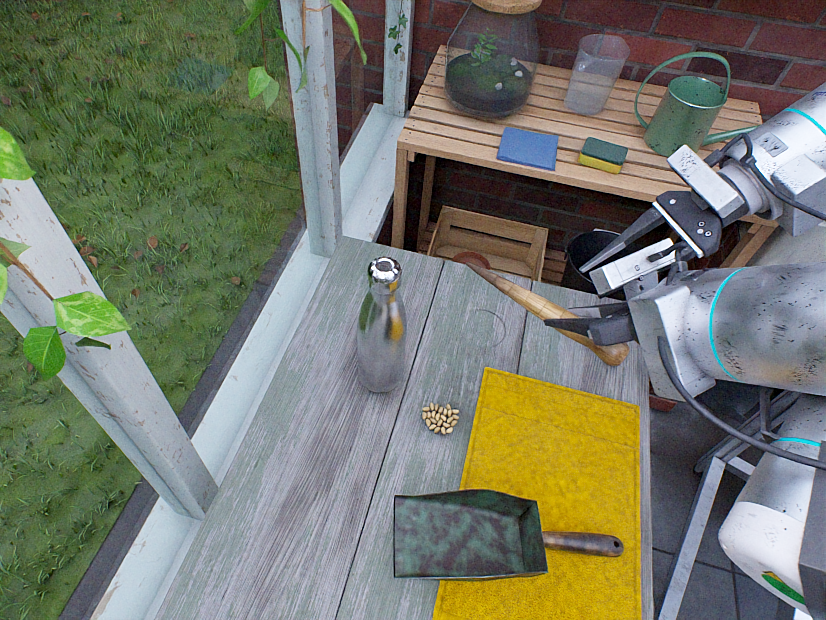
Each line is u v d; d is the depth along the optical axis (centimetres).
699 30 138.2
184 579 68.7
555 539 69.8
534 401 86.1
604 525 75.3
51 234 45.1
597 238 177.4
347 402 84.6
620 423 84.8
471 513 73.1
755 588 156.5
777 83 143.1
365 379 83.1
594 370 91.0
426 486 77.5
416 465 79.2
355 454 79.7
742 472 162.3
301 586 69.0
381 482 77.4
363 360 79.3
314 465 78.3
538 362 91.3
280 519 73.7
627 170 126.9
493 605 68.7
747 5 132.1
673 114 124.3
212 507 74.0
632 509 76.9
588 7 140.2
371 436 81.5
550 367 90.8
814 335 37.9
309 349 89.9
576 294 100.8
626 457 81.5
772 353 40.9
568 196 184.3
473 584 70.0
